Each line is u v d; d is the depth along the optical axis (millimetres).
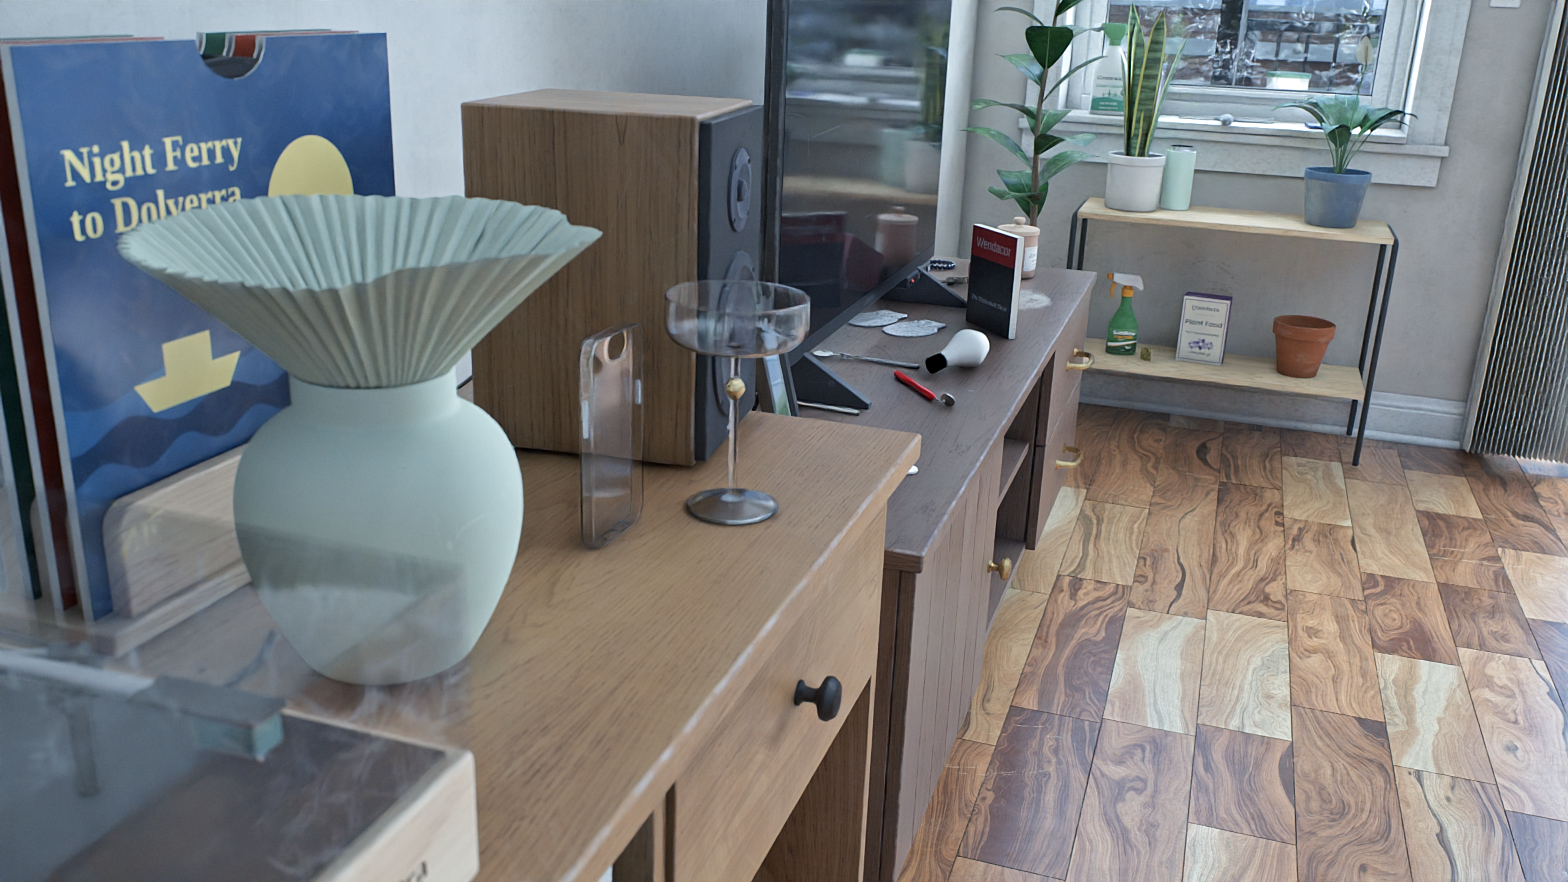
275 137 846
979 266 2314
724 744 852
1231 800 2008
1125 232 3784
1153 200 3520
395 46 1233
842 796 1306
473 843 541
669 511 996
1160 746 2145
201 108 783
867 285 2144
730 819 887
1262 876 1836
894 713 1468
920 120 2336
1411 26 3543
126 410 760
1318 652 2476
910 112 2259
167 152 763
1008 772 2058
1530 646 2531
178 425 800
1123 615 2594
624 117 998
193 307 799
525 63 1457
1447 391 3636
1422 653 2487
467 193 1045
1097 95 3708
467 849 537
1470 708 2298
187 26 990
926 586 1474
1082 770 2071
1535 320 3437
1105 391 3923
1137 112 3484
